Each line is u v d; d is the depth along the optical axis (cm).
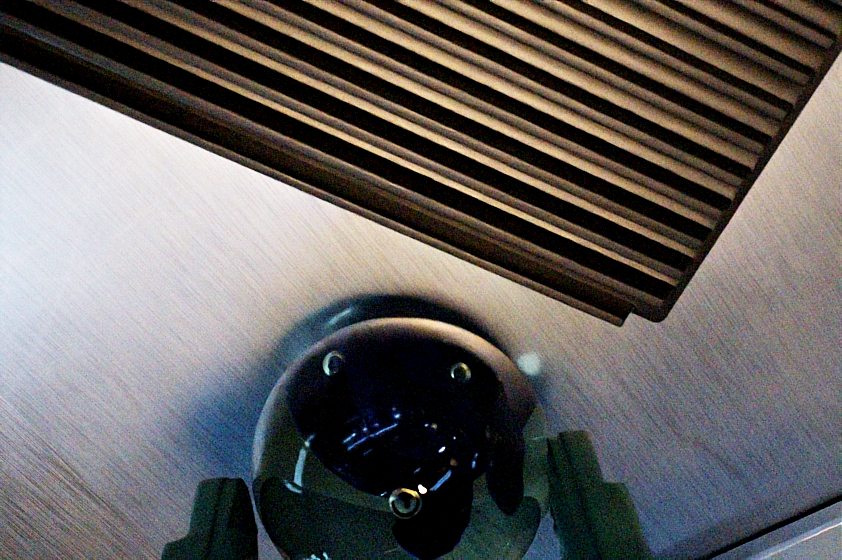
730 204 21.3
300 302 26.7
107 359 27.7
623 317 21.5
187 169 25.0
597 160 19.8
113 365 27.8
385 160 20.9
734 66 19.9
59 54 20.1
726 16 19.5
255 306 26.8
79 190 25.4
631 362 27.4
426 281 26.4
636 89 19.1
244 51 20.0
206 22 18.7
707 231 21.3
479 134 19.9
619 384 27.7
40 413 28.6
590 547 20.3
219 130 20.4
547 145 20.8
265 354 27.5
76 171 25.1
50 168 25.1
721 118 19.9
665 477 29.2
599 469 22.8
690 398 27.9
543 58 19.9
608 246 20.6
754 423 28.2
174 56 19.0
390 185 20.1
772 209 25.2
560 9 18.4
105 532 32.3
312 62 19.1
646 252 20.8
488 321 26.9
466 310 26.7
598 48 19.8
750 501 29.5
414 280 26.3
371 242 25.9
